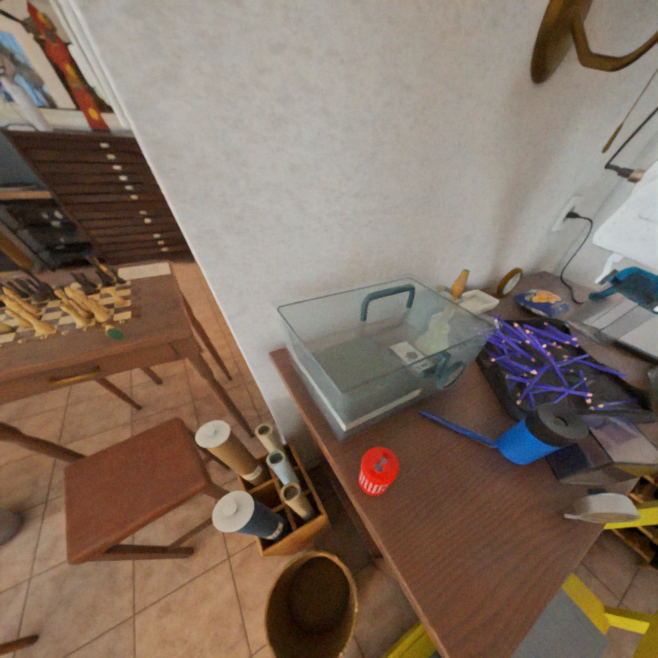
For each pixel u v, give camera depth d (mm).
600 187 673
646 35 403
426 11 248
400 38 252
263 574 828
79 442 1118
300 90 241
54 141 1660
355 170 319
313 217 334
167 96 204
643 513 512
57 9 183
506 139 405
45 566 808
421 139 335
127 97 194
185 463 625
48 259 2408
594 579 875
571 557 248
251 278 350
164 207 2164
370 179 337
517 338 507
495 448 332
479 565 238
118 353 565
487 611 215
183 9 180
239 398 1354
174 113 212
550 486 299
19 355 511
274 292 384
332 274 417
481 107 346
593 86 420
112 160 1838
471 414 371
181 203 255
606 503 221
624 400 388
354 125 284
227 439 456
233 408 953
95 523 522
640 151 648
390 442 329
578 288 745
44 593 763
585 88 415
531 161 470
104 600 761
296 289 401
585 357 485
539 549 251
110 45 176
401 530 256
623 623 655
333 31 225
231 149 246
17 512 911
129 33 176
